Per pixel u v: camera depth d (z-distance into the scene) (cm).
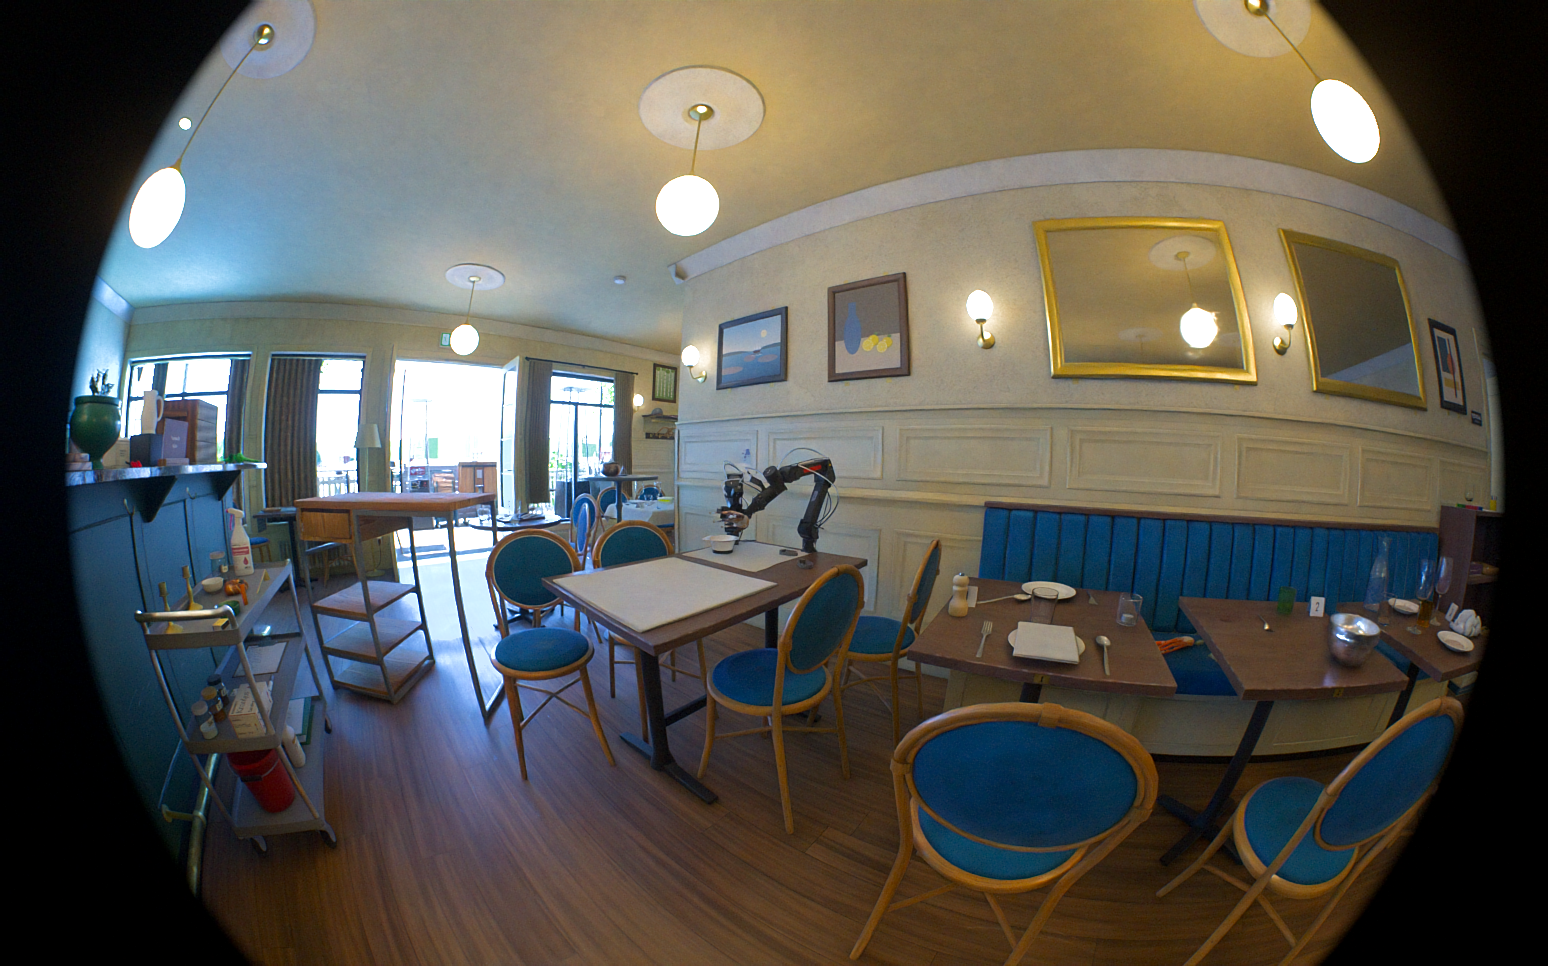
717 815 106.2
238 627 31.4
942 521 200.1
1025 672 70.1
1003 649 80.9
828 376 234.7
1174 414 127.5
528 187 172.2
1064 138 122.4
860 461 227.5
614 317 426.0
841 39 94.2
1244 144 59.5
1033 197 155.9
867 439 224.3
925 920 61.5
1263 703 48.9
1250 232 84.1
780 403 259.1
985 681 140.4
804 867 85.1
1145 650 67.0
